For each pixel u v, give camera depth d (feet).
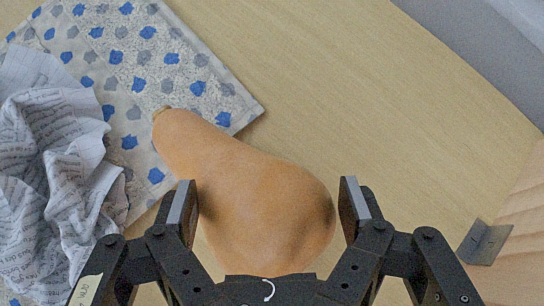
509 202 0.799
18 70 0.718
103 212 0.695
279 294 0.398
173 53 0.816
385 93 0.852
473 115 0.862
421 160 0.829
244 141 0.806
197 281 0.387
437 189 0.819
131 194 0.752
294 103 0.830
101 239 0.463
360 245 0.461
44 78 0.750
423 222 0.803
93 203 0.687
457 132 0.849
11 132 0.700
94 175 0.735
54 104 0.709
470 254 0.790
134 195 0.752
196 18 0.852
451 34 1.367
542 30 0.975
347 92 0.845
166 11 0.836
